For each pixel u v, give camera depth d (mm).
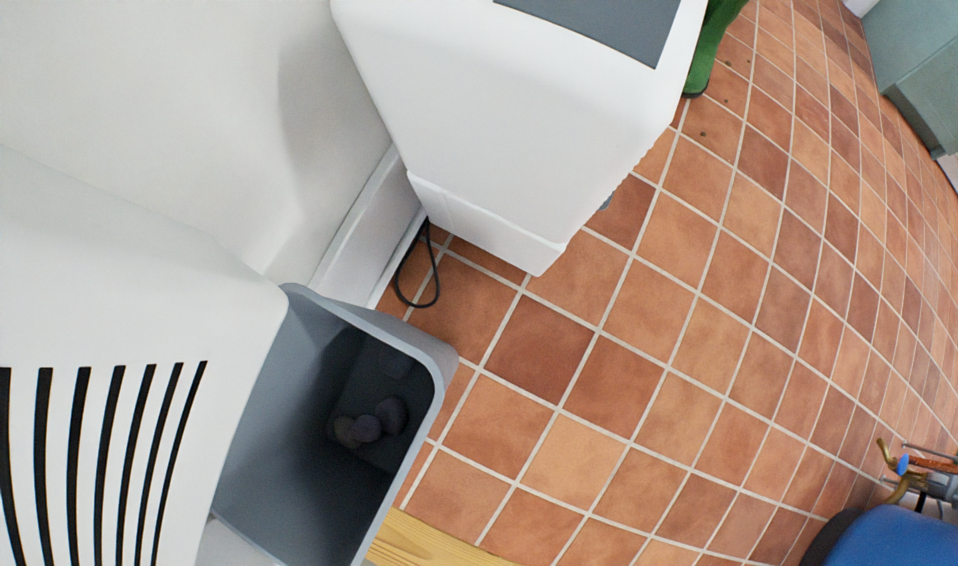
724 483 535
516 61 147
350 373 578
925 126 597
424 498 548
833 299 578
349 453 548
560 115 167
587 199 242
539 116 177
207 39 144
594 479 547
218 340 137
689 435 552
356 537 345
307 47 224
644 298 591
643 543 523
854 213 609
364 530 361
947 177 627
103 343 74
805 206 611
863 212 607
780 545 498
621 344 582
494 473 555
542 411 568
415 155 324
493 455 558
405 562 526
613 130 156
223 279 135
